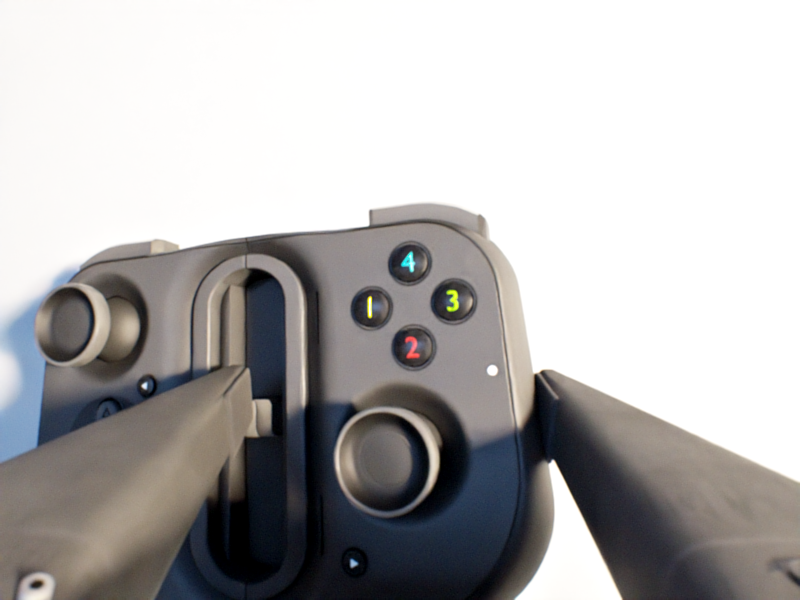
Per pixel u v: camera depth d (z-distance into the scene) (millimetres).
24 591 56
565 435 106
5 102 213
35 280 196
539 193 144
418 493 101
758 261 127
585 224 140
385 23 165
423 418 117
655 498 75
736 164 131
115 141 193
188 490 92
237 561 131
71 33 207
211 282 136
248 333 143
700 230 131
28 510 69
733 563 62
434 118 156
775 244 126
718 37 136
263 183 171
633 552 76
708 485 77
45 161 202
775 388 122
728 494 75
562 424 108
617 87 142
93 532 67
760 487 77
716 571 62
